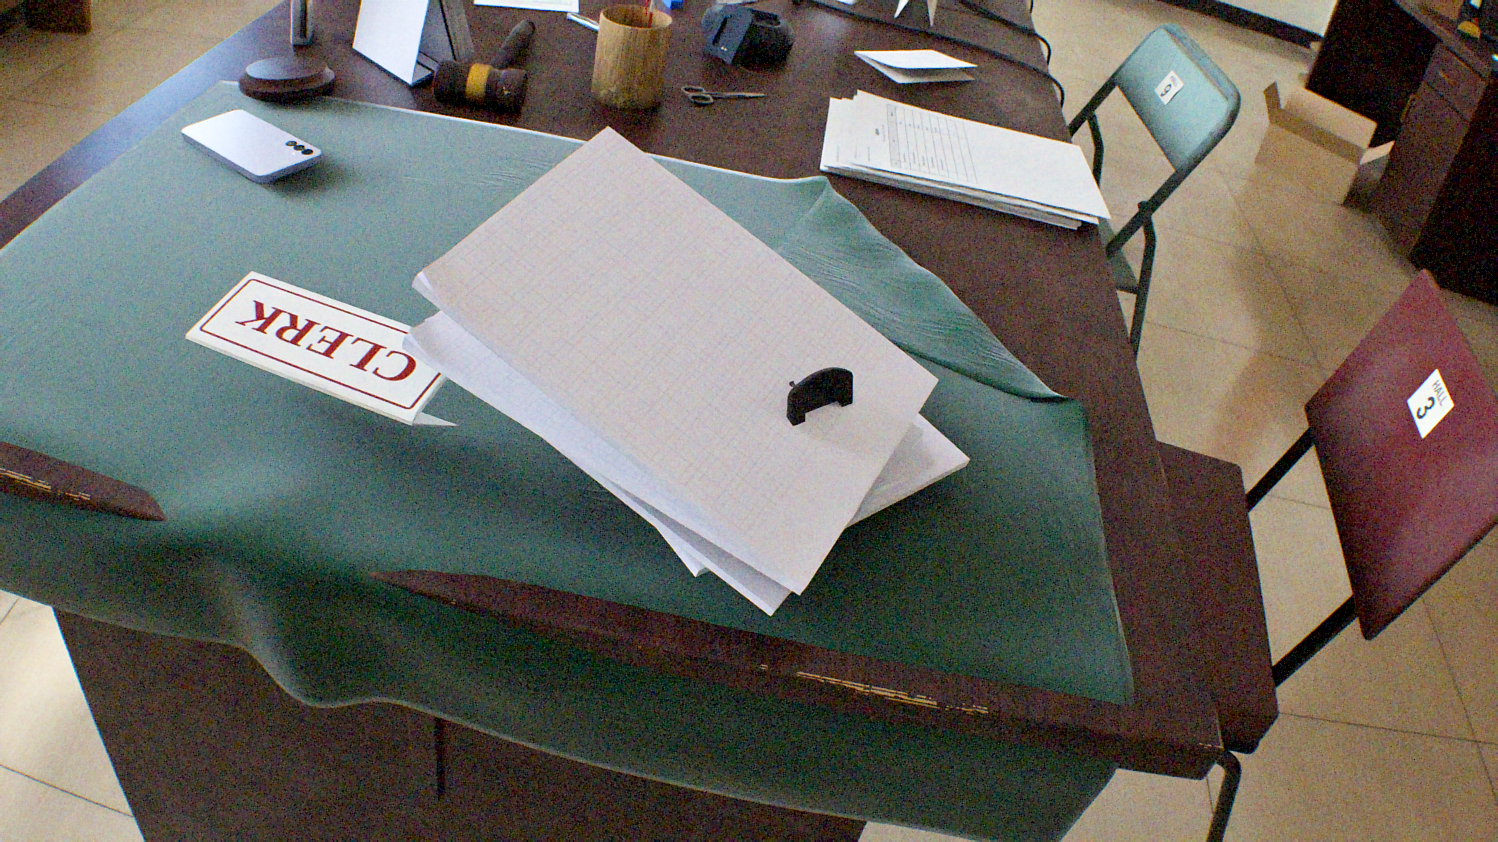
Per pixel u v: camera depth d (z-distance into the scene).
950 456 0.834
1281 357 2.692
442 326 0.733
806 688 0.688
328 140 1.124
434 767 0.901
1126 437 0.944
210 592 0.713
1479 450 0.957
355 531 0.708
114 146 1.055
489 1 1.529
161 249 0.920
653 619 0.699
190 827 1.076
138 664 0.908
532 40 1.432
